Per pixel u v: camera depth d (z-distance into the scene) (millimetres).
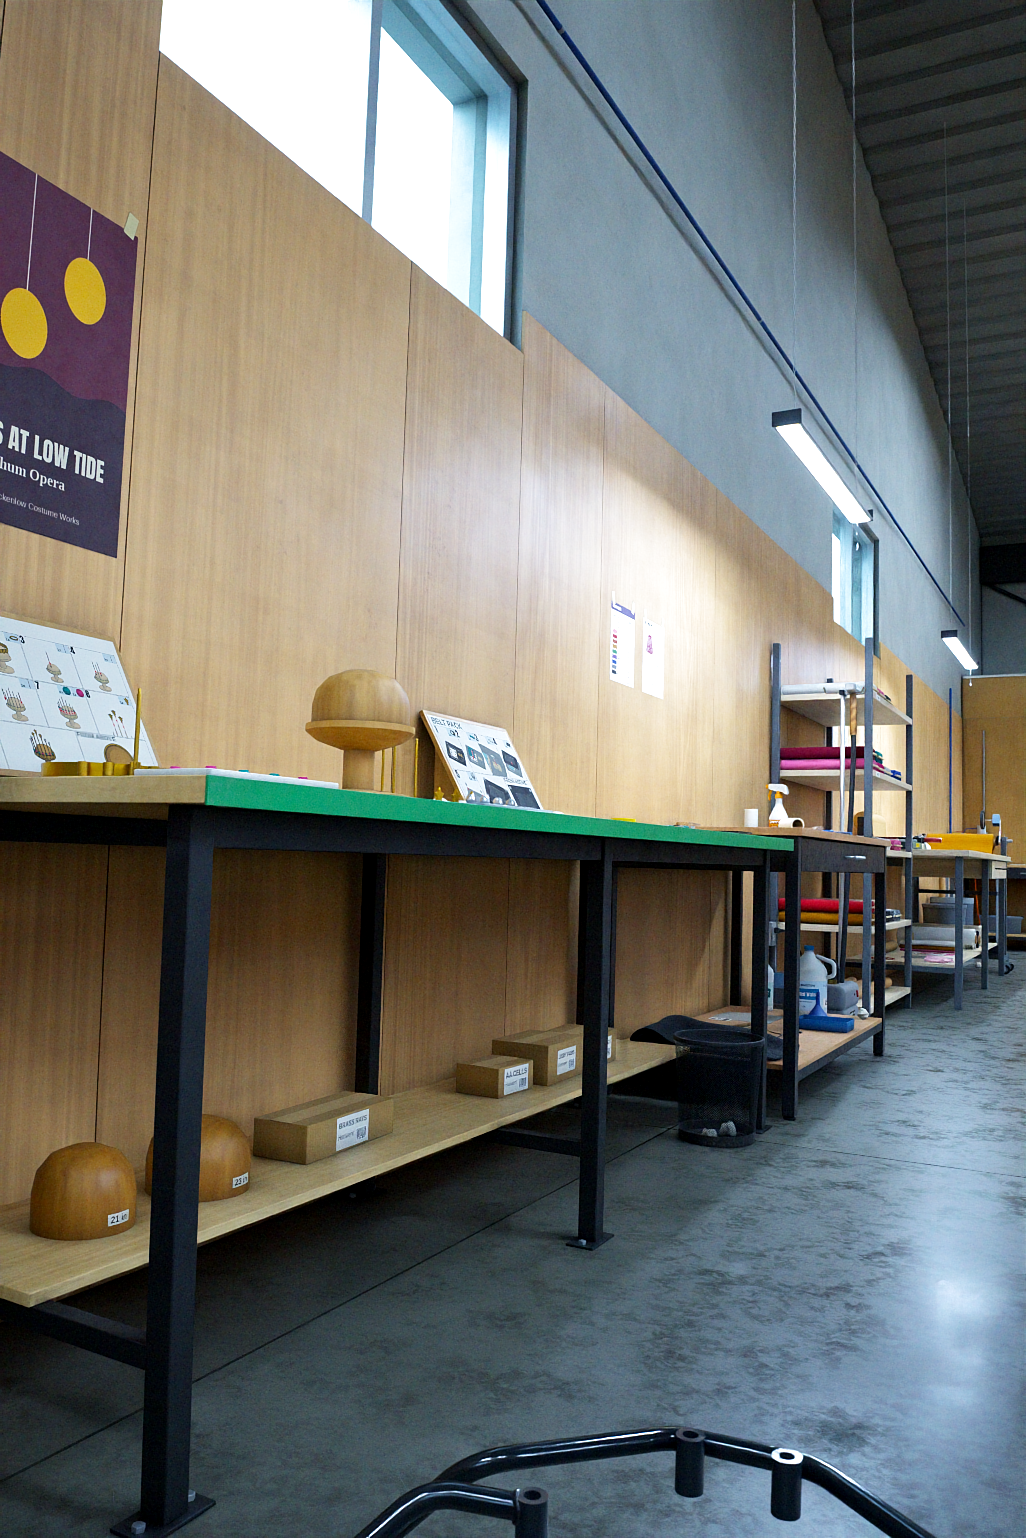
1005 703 12221
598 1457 777
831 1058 3959
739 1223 2479
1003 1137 3337
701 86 5004
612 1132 3297
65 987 1952
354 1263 2168
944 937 7853
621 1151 3081
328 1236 2318
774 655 5775
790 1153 3102
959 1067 4528
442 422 3045
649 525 4347
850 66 7388
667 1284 2105
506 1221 2453
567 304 3761
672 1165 2950
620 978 4062
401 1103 2592
